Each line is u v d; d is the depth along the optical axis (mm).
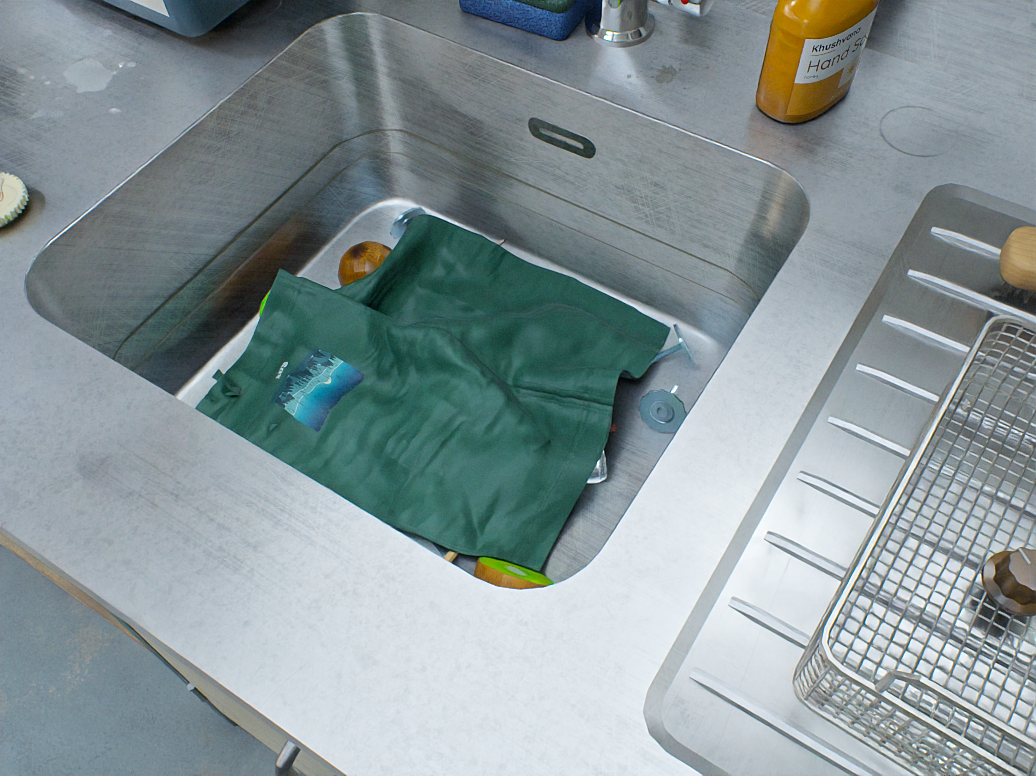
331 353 744
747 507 489
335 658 450
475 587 468
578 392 711
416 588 469
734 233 692
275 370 747
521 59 703
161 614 466
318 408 715
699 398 528
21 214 626
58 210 628
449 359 707
